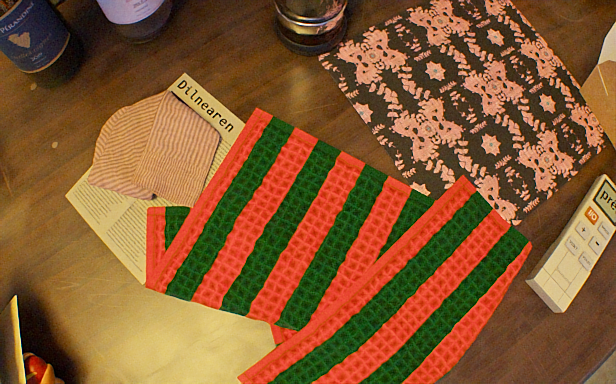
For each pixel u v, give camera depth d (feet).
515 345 1.257
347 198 1.381
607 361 4.044
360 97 1.481
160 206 1.379
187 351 1.268
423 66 1.514
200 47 1.545
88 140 1.454
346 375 1.218
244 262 1.314
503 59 1.526
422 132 1.446
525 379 1.223
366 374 1.206
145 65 1.529
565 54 1.545
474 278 1.290
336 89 1.494
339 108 1.475
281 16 1.381
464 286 1.290
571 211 1.372
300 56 1.529
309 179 1.400
